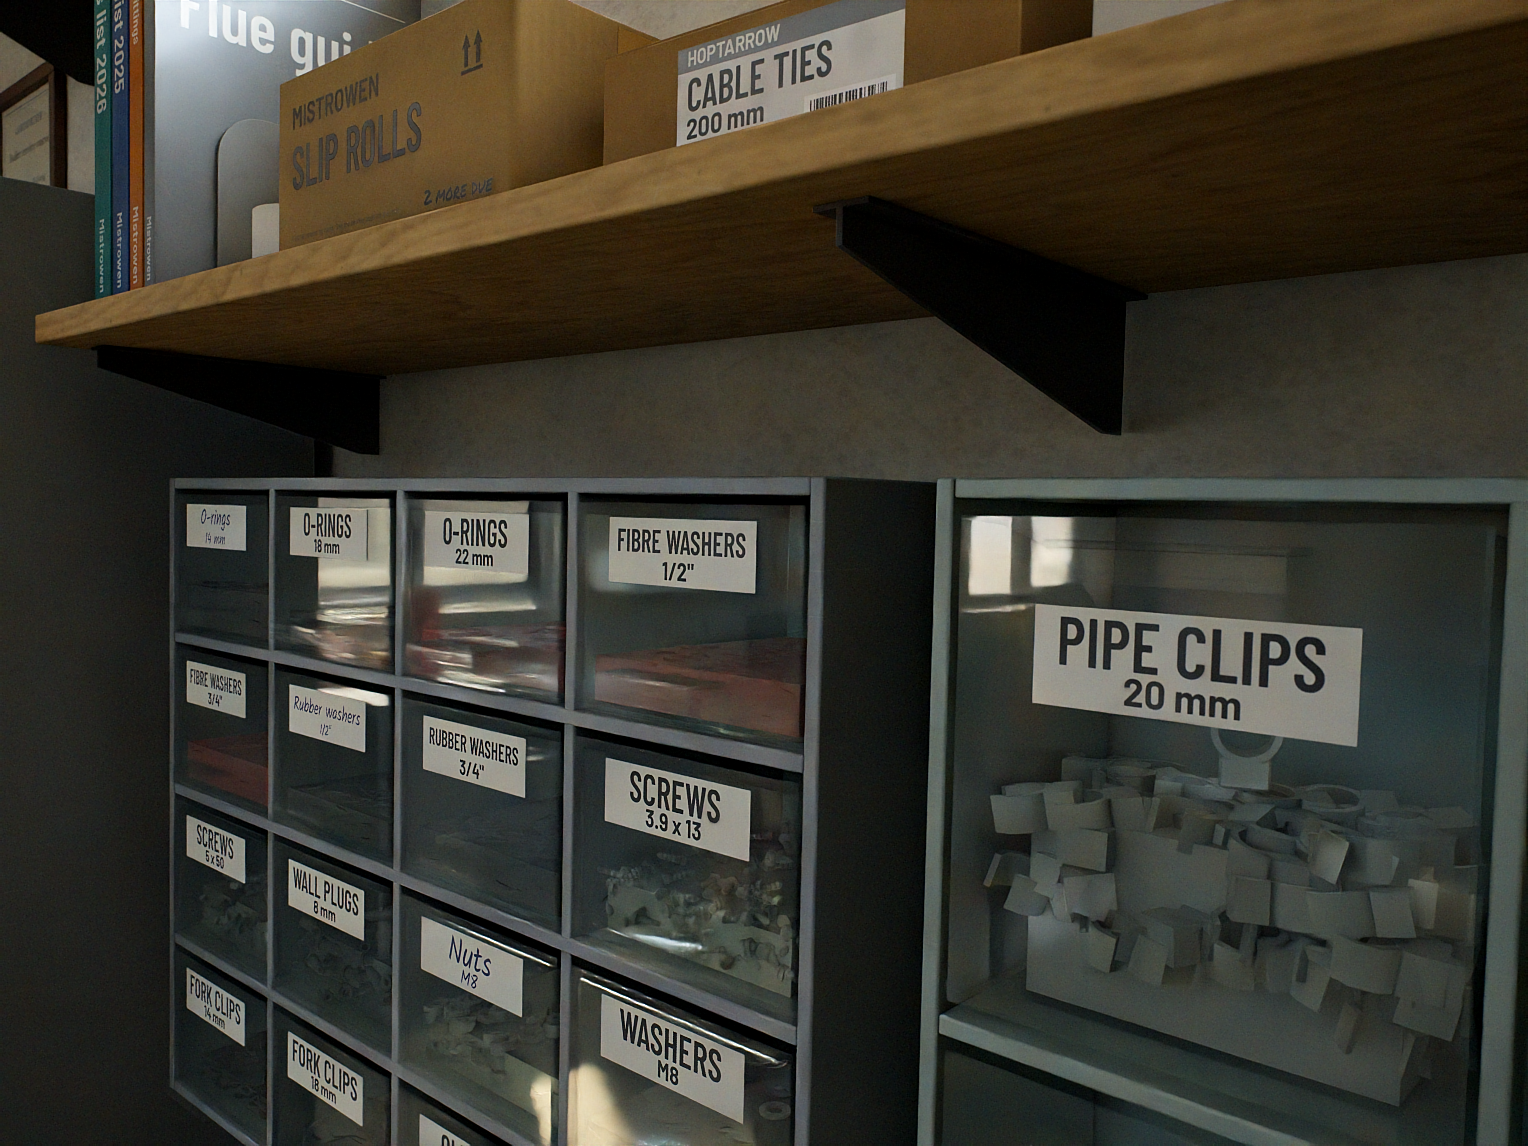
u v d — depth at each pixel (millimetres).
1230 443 535
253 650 802
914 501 522
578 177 444
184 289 670
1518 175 356
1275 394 522
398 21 879
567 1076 591
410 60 587
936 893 465
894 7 423
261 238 745
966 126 334
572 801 584
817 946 485
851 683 494
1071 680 426
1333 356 506
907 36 420
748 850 504
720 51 475
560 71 553
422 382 960
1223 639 390
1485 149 332
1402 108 301
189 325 727
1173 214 410
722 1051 516
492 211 479
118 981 932
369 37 862
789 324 670
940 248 445
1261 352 525
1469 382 473
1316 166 351
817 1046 489
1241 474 532
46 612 882
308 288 591
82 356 892
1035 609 435
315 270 573
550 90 549
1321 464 510
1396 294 489
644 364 787
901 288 429
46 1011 895
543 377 857
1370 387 496
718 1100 518
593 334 726
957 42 408
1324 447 509
